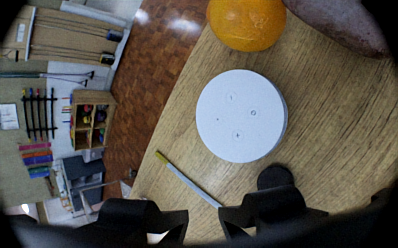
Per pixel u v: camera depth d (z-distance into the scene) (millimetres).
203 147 218
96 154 2405
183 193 250
